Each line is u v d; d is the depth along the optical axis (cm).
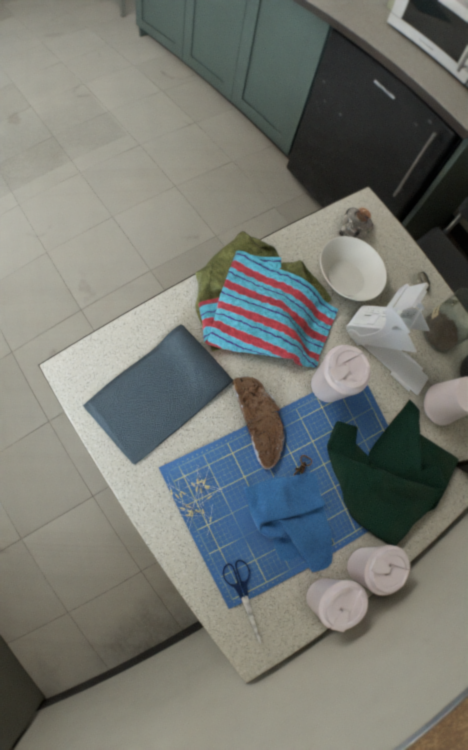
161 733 74.4
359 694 53.5
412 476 84.0
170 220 183.8
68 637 142.4
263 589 80.7
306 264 98.1
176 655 122.2
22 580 146.8
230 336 89.8
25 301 172.7
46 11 229.9
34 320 170.9
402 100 109.9
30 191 186.2
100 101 202.2
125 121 198.4
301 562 82.2
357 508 83.3
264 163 194.1
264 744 53.9
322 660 71.6
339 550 83.1
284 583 81.3
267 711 64.1
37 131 196.0
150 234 181.8
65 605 145.4
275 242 99.1
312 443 88.0
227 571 81.4
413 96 105.1
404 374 92.0
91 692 123.3
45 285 174.7
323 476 86.5
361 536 83.9
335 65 122.8
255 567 81.8
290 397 90.4
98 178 188.6
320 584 77.0
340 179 161.8
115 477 85.4
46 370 89.9
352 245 95.2
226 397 90.0
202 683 91.6
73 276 175.9
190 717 76.4
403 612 69.1
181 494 84.6
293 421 89.0
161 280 176.6
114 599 146.9
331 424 89.1
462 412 78.9
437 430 89.8
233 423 88.7
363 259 96.1
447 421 85.4
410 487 82.6
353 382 78.1
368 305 96.3
